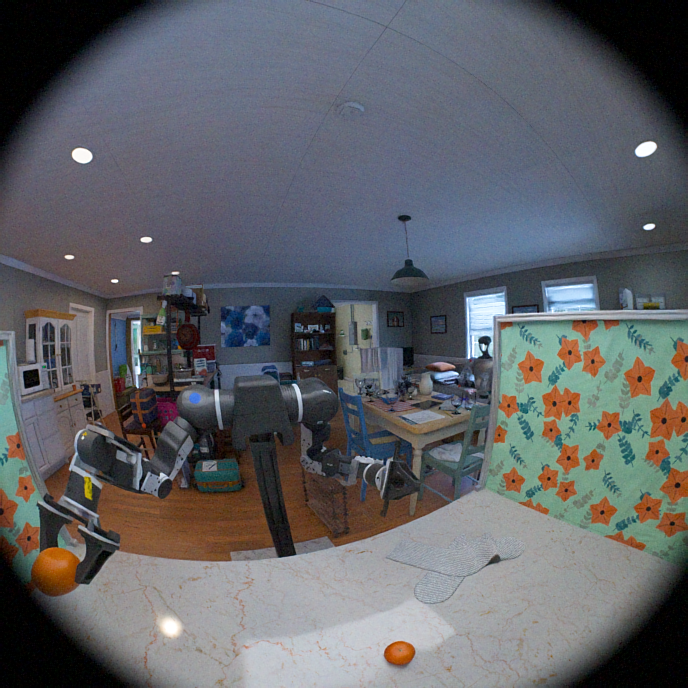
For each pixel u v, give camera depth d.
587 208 1.151
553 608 0.152
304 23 0.261
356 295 5.610
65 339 1.723
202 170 1.109
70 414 1.630
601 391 0.373
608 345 0.357
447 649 0.158
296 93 0.653
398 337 6.069
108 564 0.206
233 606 0.260
